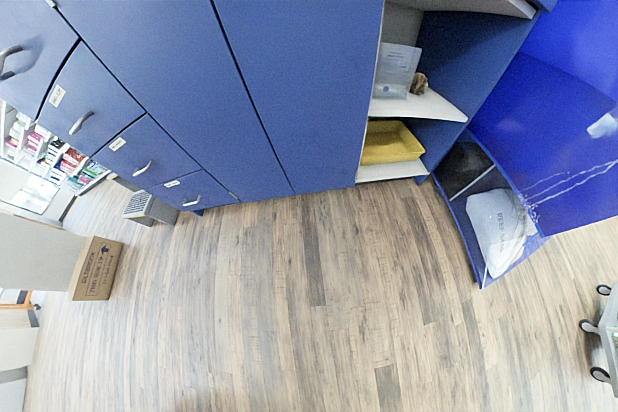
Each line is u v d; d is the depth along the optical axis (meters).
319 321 0.414
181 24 0.076
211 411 0.191
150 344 0.285
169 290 0.439
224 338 0.364
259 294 0.463
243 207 0.658
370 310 0.423
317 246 0.554
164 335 0.325
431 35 0.287
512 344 0.233
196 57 0.120
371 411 0.224
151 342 0.292
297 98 0.232
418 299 0.421
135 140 0.182
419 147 0.561
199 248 0.555
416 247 0.522
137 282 0.434
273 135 0.300
